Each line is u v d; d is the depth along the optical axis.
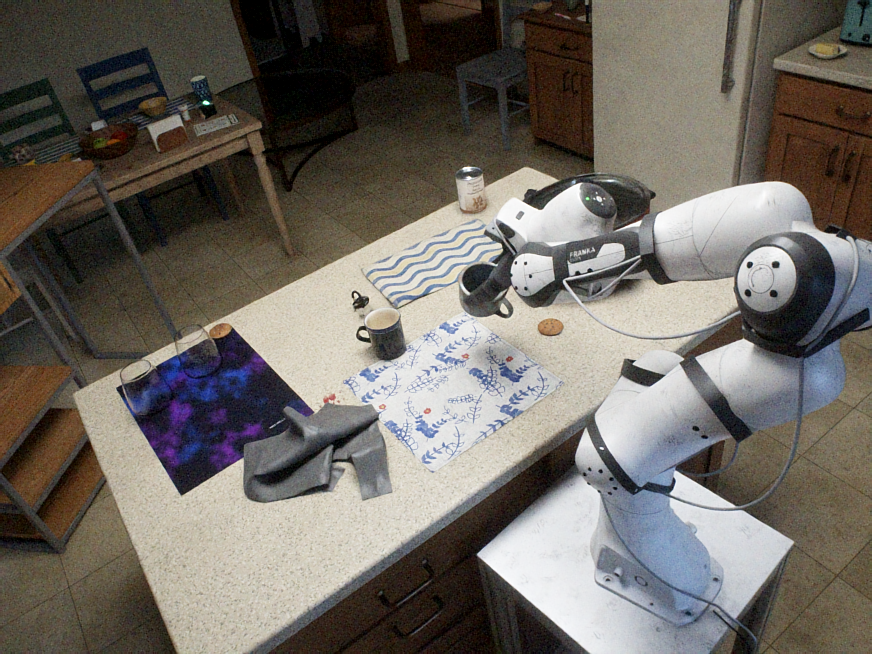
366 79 5.689
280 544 1.158
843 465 2.153
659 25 2.639
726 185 2.740
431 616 1.276
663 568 1.070
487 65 4.172
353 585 1.097
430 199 3.915
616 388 0.987
